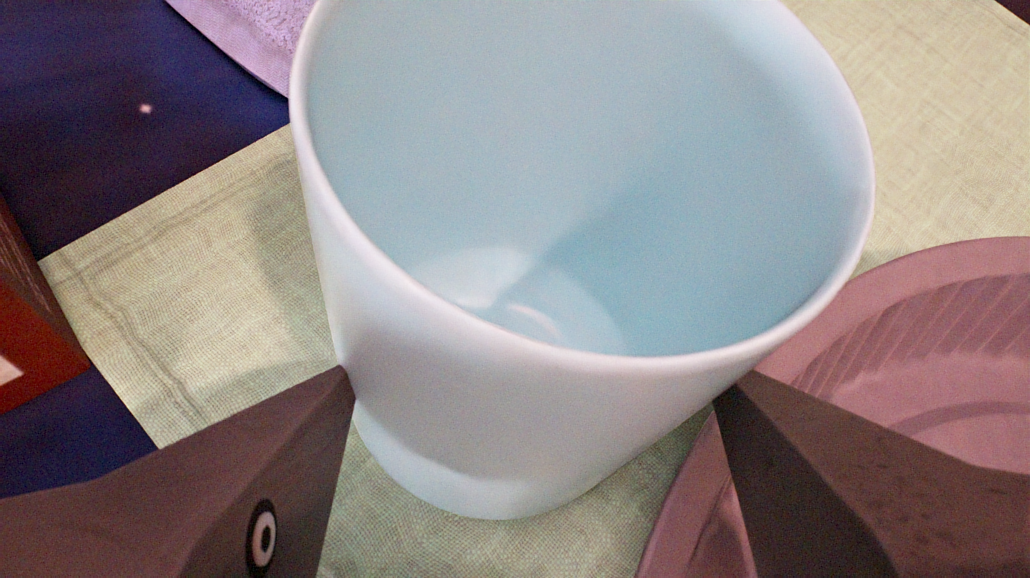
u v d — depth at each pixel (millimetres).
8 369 135
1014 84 272
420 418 91
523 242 167
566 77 122
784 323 68
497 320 174
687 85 113
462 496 120
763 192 106
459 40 109
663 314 143
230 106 197
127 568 56
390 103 109
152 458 76
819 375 169
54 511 64
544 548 153
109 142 184
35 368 140
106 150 182
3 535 59
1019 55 283
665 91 116
